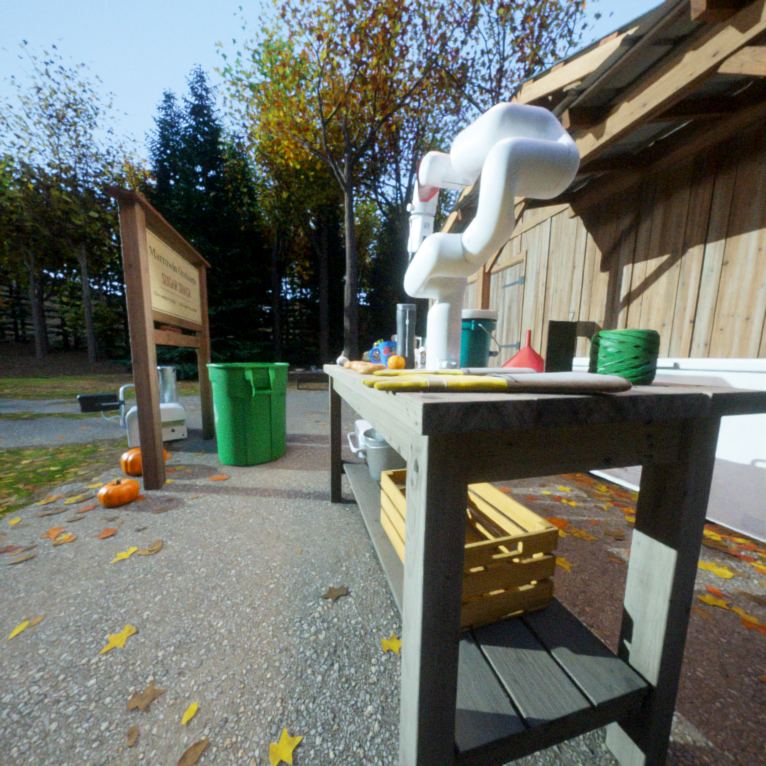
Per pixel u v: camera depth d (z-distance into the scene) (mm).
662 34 1133
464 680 501
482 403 301
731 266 1699
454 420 295
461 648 556
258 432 2031
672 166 1957
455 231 4613
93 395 2599
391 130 7973
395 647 777
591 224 2506
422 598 359
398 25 5896
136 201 1502
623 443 426
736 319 1683
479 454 368
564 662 532
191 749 571
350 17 6216
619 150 2048
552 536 620
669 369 1485
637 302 2175
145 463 1654
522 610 628
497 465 377
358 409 830
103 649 763
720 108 1634
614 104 1468
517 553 600
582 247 2574
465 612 579
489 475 376
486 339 875
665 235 2002
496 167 462
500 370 555
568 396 336
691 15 975
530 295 3183
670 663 498
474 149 561
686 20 1094
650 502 500
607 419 349
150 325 1618
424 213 856
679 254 1930
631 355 467
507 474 383
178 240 2020
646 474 505
